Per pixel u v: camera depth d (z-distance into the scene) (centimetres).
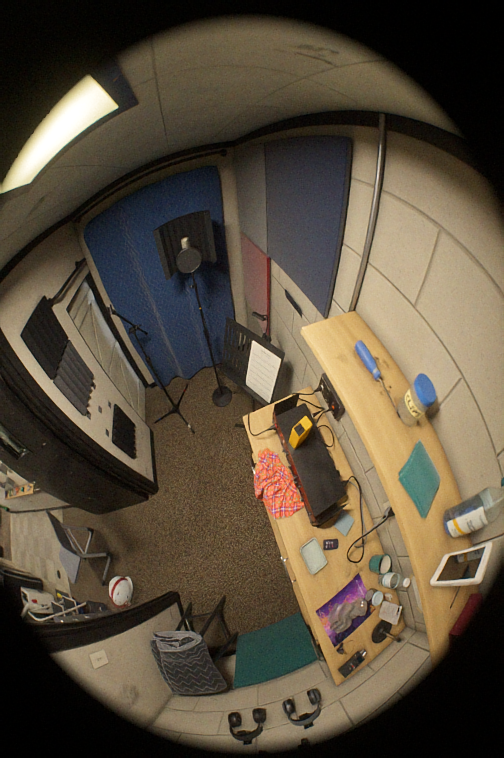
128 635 42.5
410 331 36.9
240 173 100.1
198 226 99.0
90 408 96.9
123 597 93.6
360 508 71.1
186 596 115.3
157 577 122.6
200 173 97.2
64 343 72.9
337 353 47.8
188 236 103.7
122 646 33.1
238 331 120.2
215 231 136.0
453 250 16.3
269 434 96.2
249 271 153.5
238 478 172.7
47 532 115.8
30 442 50.6
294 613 103.8
